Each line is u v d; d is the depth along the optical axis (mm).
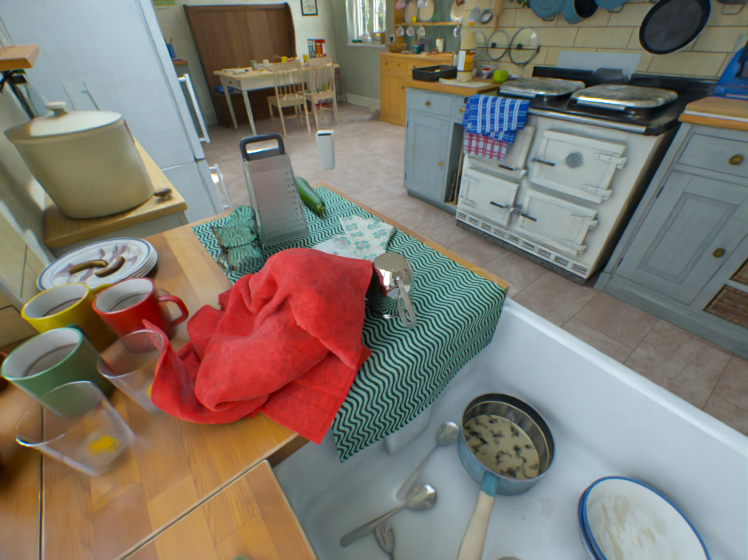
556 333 585
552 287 1949
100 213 876
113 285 515
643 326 1689
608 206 1648
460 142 2391
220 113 5117
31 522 353
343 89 6163
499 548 528
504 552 524
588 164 1615
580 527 495
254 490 369
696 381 1435
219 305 611
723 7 1515
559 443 649
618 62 1879
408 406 537
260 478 378
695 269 1537
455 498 584
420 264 686
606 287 1879
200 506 359
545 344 605
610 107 1505
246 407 424
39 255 740
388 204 2875
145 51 1538
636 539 509
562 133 1656
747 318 1472
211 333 534
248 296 546
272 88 5214
